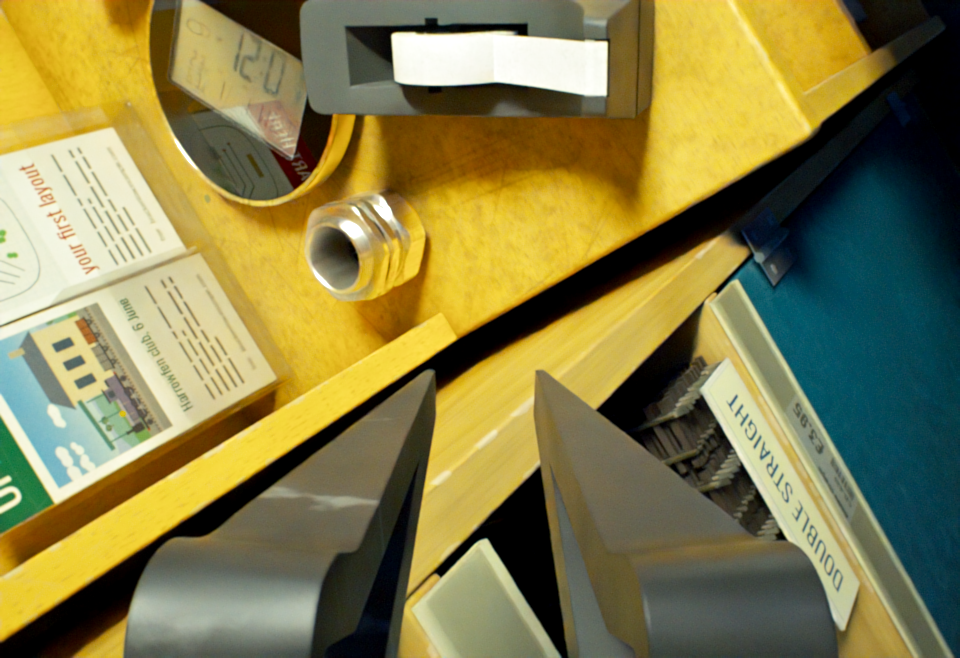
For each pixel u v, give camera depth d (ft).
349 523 0.355
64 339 1.594
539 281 1.447
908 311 1.912
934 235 2.379
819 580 0.287
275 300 1.819
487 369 1.467
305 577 0.289
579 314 1.454
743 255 1.387
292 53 1.458
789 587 0.285
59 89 1.965
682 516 0.359
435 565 0.708
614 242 1.347
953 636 1.392
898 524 1.407
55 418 1.525
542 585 1.384
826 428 1.351
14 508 1.418
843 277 1.689
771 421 1.240
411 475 0.448
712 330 1.239
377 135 1.518
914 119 2.840
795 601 0.282
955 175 2.966
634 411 1.185
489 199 1.442
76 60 1.894
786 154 2.504
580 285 2.216
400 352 1.470
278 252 1.761
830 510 1.243
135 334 1.700
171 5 1.570
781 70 1.141
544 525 1.331
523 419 0.856
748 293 1.343
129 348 1.679
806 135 1.139
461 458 0.780
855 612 1.276
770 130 1.159
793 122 1.139
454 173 1.460
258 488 1.921
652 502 0.369
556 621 1.414
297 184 1.561
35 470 1.466
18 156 1.724
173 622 0.280
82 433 1.549
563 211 1.375
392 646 0.420
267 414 1.975
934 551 1.474
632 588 0.295
